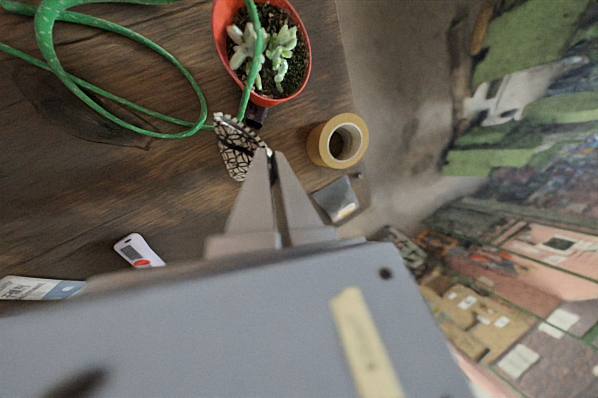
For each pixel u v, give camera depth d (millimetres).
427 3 869
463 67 1170
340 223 424
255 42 101
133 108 144
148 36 126
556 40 917
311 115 220
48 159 140
